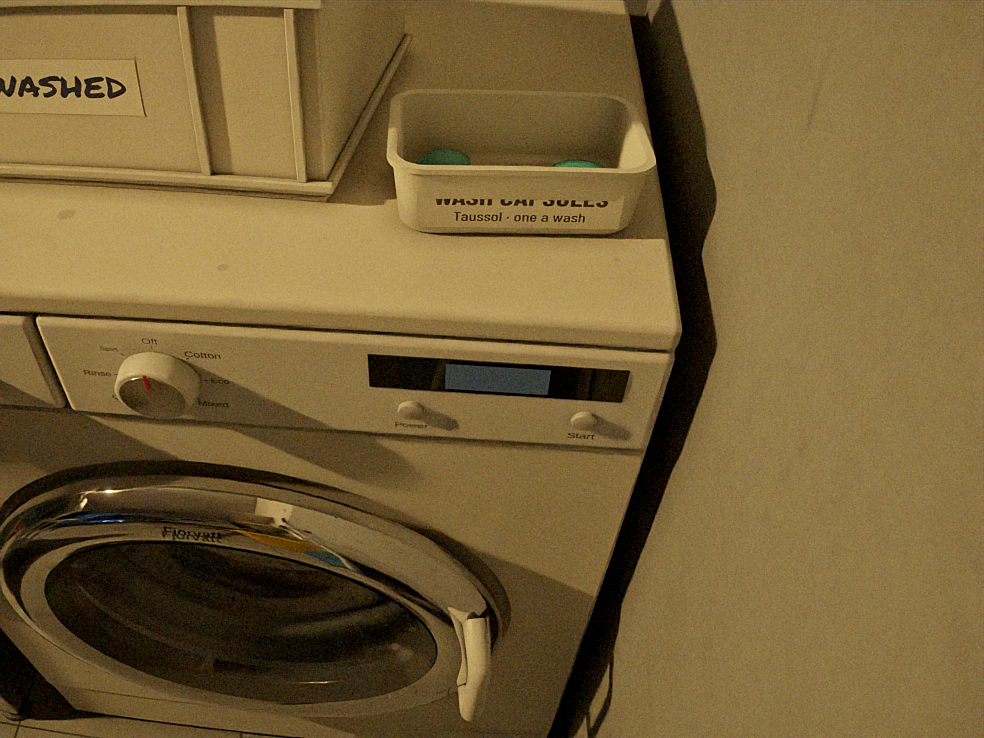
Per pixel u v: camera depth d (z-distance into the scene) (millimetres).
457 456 645
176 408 579
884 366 309
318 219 597
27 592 761
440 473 662
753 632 426
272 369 577
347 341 555
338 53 567
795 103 423
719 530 511
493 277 563
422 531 739
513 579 777
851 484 329
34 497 695
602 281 566
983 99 242
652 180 653
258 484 668
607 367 563
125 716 1144
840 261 358
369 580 695
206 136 574
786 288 427
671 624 605
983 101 242
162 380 559
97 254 562
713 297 574
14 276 543
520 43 811
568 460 644
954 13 257
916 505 274
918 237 287
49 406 617
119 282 543
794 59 425
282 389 591
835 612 329
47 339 563
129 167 600
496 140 642
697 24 664
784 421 416
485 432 617
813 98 397
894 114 307
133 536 665
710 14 619
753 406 468
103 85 549
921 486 272
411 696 885
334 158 609
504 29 833
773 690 385
